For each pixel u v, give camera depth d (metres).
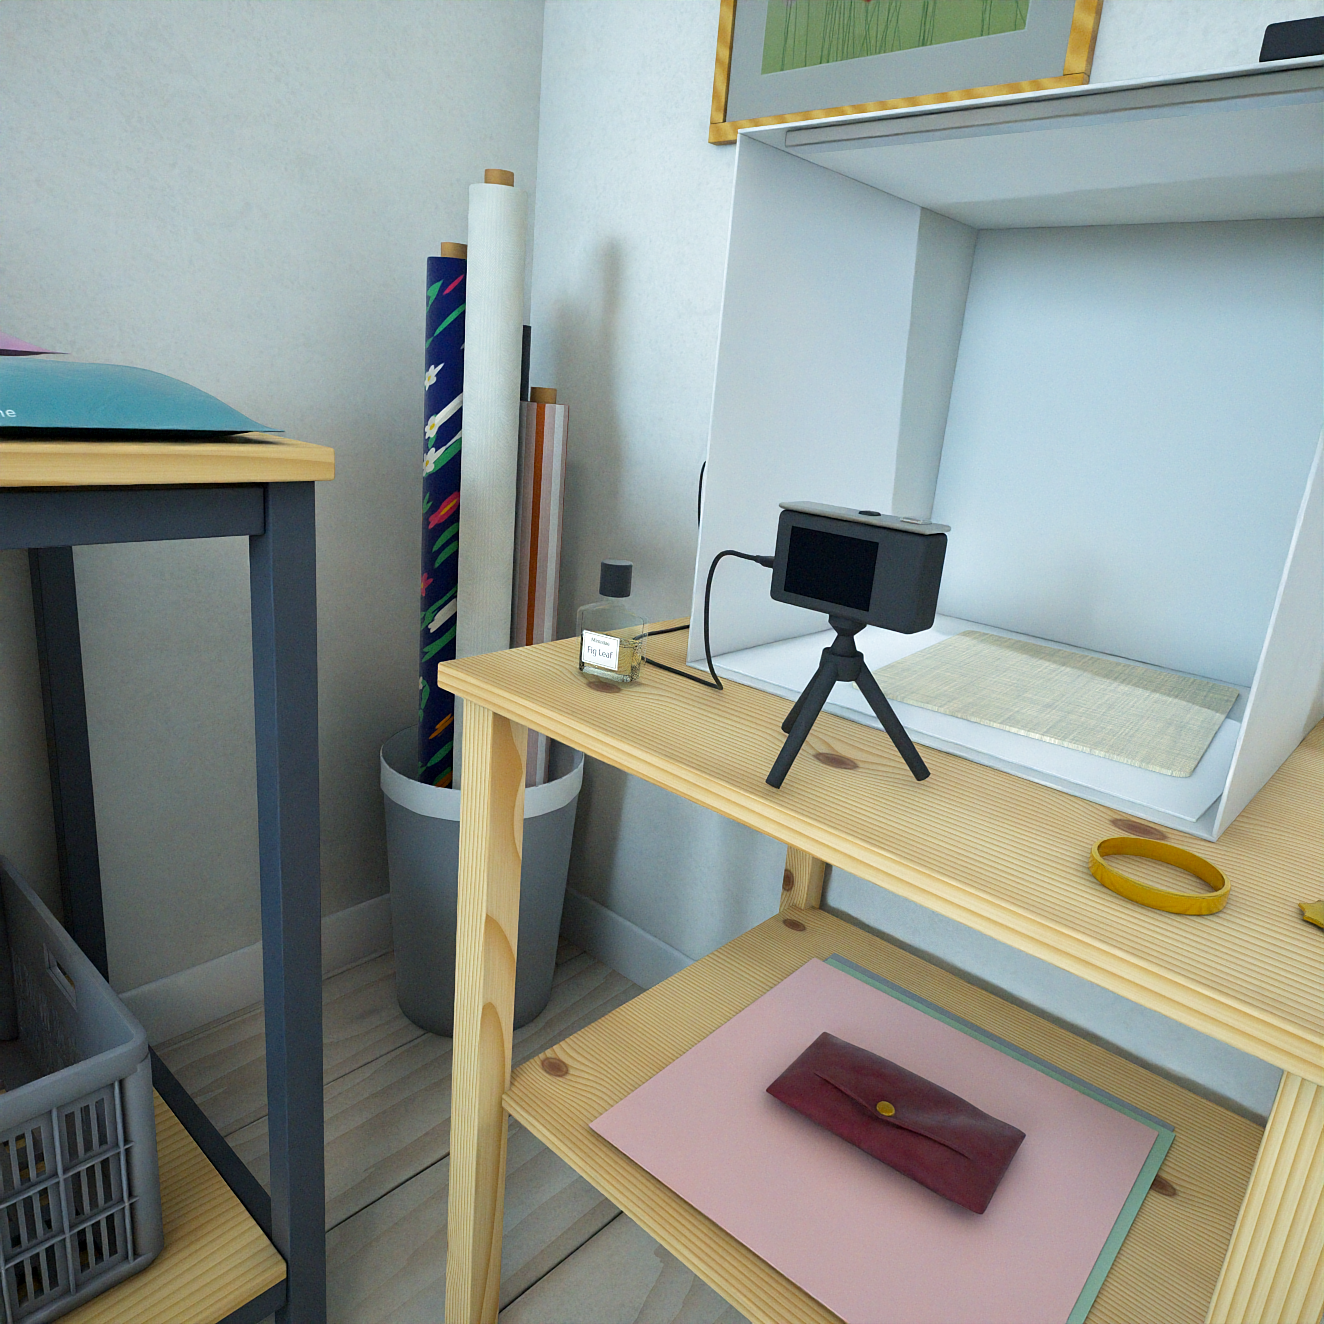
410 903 1.391
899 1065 0.985
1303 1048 0.399
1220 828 0.573
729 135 1.227
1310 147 0.630
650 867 1.556
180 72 1.104
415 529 1.492
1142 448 0.946
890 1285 0.739
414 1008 1.453
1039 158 0.716
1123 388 0.949
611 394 1.458
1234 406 0.888
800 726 0.590
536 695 0.725
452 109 1.363
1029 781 0.642
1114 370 0.952
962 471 1.073
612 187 1.395
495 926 0.843
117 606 1.197
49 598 1.090
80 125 1.047
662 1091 0.920
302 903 0.789
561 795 1.374
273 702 0.728
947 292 1.006
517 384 1.226
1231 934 0.470
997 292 1.018
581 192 1.437
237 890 1.419
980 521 1.068
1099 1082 0.995
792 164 0.772
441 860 1.340
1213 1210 0.845
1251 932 0.473
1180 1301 0.754
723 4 1.204
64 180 1.048
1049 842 0.553
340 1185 1.171
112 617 1.196
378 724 1.531
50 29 1.007
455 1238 0.949
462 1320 0.964
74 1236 0.800
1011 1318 0.721
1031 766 0.656
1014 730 0.721
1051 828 0.572
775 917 1.253
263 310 1.239
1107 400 0.961
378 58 1.268
